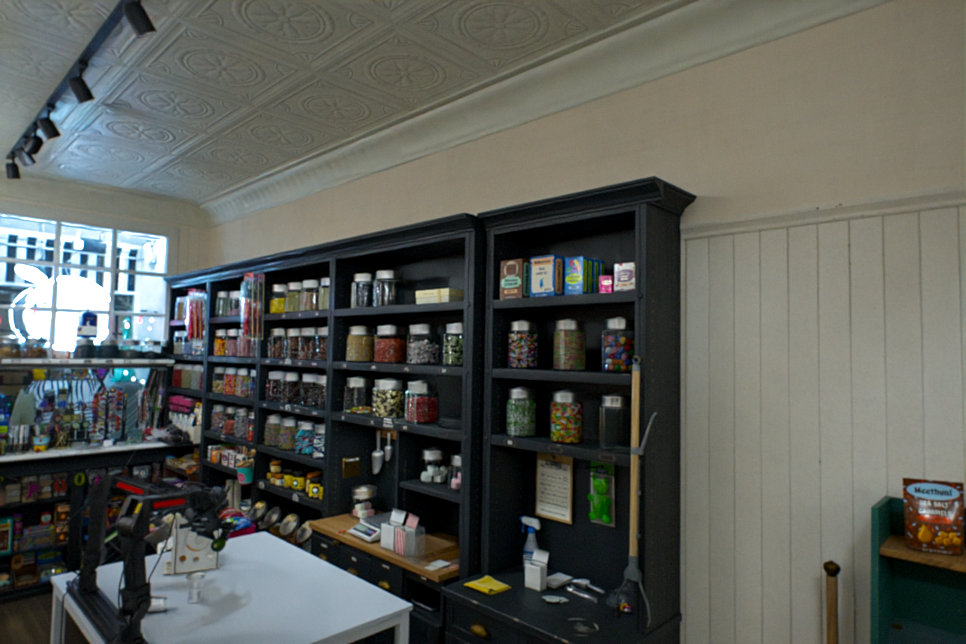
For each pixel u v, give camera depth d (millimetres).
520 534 2735
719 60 2252
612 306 2514
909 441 1782
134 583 1910
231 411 4480
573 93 2690
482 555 2599
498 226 2625
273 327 4154
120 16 2298
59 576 2541
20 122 3492
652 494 2113
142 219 5245
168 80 2893
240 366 4912
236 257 5192
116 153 4021
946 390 1727
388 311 3093
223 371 4644
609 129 2579
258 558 2803
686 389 2276
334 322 3456
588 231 2553
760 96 2139
